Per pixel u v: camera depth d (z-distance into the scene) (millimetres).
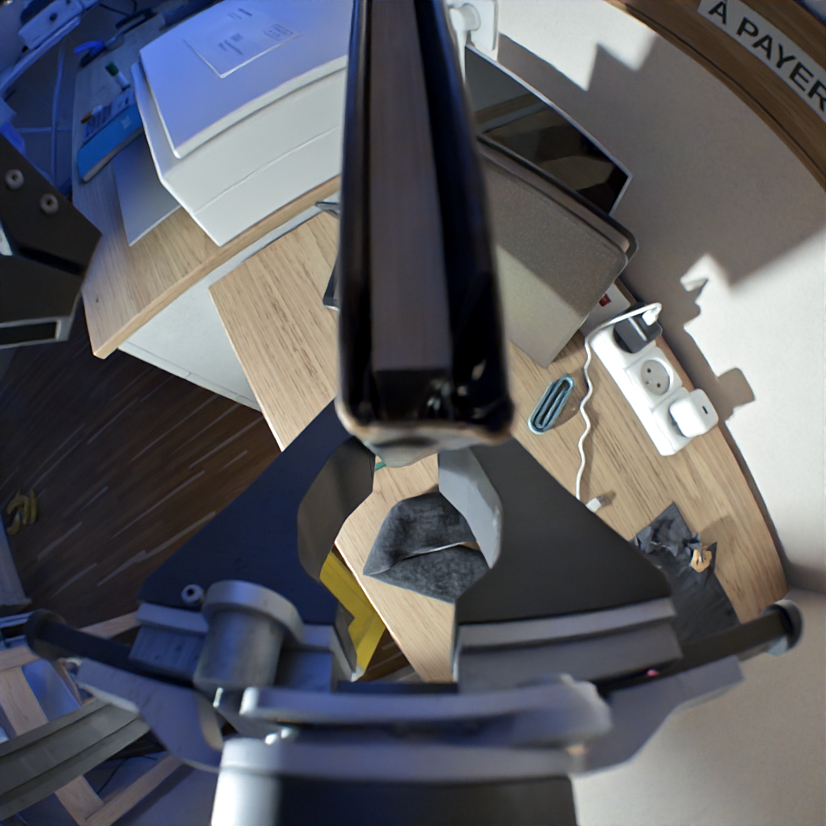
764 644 55
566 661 58
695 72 188
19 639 1038
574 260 245
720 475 393
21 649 555
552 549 75
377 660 1055
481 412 52
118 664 59
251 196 439
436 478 427
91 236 68
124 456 1245
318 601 68
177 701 55
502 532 80
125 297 491
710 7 106
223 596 55
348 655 72
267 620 56
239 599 55
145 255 500
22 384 1375
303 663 60
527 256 283
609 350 403
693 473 398
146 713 52
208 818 511
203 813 536
